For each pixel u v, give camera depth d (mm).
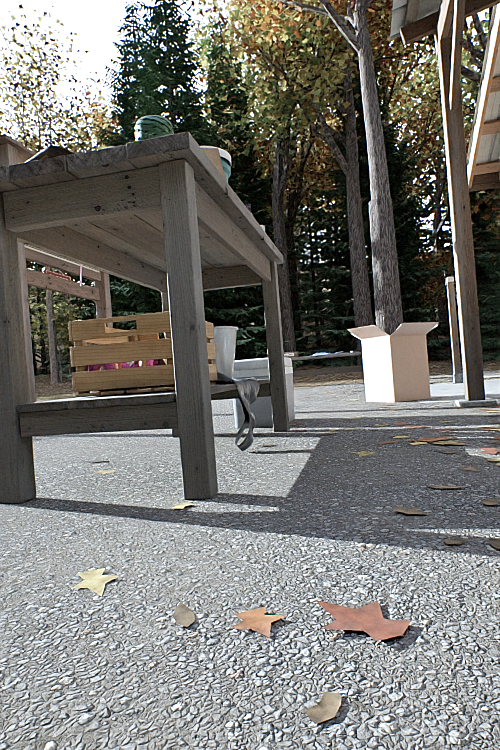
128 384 1353
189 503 1102
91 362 1372
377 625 532
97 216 1216
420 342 3556
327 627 528
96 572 744
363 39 8702
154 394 1196
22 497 1249
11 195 1253
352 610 569
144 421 1184
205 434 1140
